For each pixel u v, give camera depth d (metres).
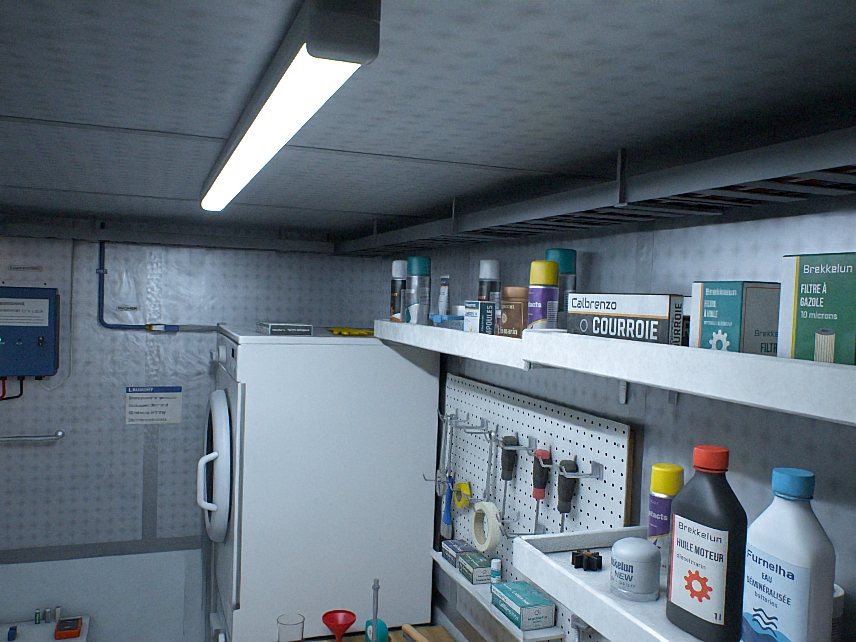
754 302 0.808
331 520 2.082
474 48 0.643
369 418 2.105
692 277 1.216
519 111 0.853
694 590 0.942
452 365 2.161
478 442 1.926
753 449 1.087
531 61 0.672
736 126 0.887
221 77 0.758
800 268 0.729
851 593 0.933
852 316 0.675
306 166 1.278
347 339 2.071
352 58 0.536
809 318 0.718
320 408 2.055
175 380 2.597
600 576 1.143
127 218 2.393
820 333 0.706
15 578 2.456
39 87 0.823
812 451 0.991
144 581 2.596
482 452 1.902
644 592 1.050
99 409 2.518
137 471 2.570
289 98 0.660
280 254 2.700
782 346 0.747
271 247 2.510
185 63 0.715
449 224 1.645
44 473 2.470
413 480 2.160
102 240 2.418
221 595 2.296
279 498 2.028
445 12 0.564
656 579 1.058
